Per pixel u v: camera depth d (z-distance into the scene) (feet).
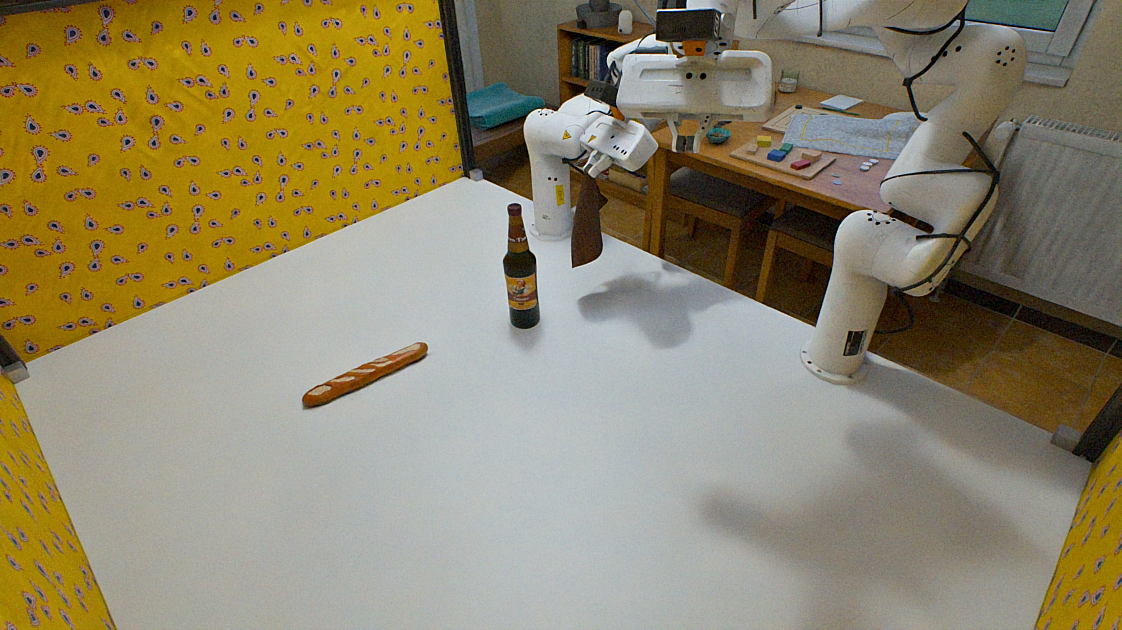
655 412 3.497
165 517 3.045
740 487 3.076
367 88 4.951
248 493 3.143
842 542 2.820
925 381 3.623
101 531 2.993
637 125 3.561
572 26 10.028
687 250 9.685
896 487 3.046
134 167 4.007
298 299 4.496
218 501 3.110
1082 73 6.470
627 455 3.259
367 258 4.918
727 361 3.817
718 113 2.477
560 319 4.207
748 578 2.698
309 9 4.381
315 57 4.551
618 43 10.568
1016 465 3.127
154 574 2.804
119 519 3.044
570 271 4.674
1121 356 7.388
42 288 3.919
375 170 5.320
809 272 8.789
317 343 4.086
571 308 4.303
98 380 3.865
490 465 3.235
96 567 2.841
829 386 3.616
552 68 12.193
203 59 4.035
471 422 3.481
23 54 3.399
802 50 8.472
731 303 4.289
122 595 2.729
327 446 3.375
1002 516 2.899
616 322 4.161
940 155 2.977
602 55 10.011
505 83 13.378
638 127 3.545
